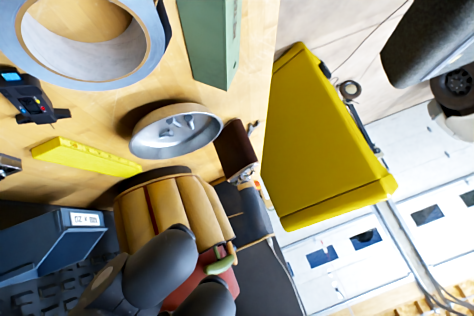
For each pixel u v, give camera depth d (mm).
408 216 4796
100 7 210
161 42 208
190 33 256
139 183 579
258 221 839
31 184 447
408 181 4984
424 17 972
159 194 531
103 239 695
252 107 482
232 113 474
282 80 1955
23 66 185
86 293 82
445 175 4964
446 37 936
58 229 372
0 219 439
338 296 4493
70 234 473
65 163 390
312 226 4873
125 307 77
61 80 208
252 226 836
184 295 488
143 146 415
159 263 77
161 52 218
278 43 1821
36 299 448
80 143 380
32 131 320
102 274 85
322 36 1942
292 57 1907
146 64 224
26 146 344
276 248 1492
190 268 81
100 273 89
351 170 1643
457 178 4928
